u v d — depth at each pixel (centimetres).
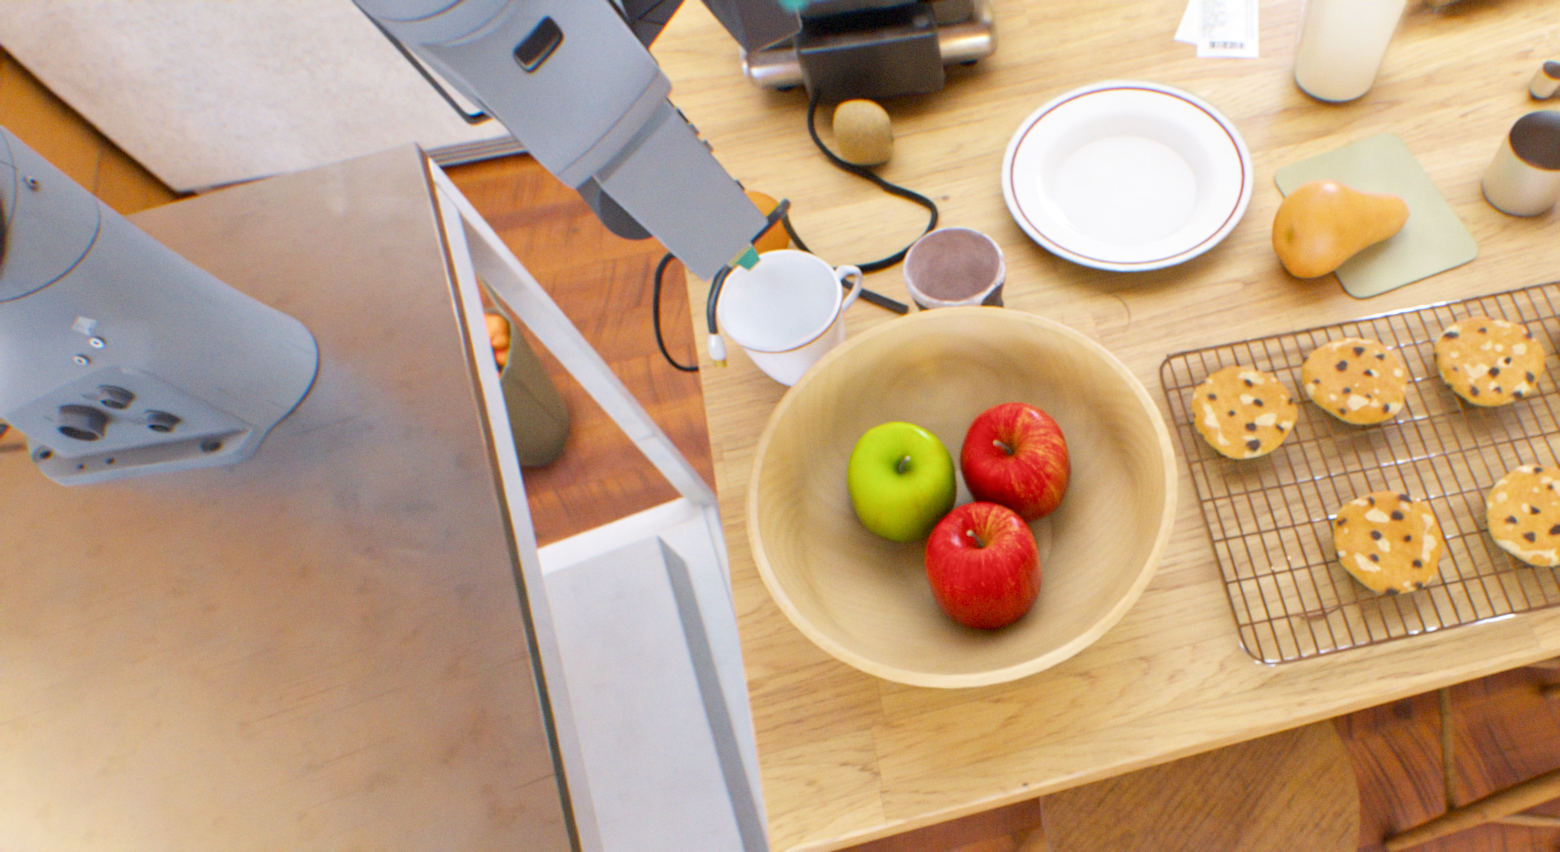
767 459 49.4
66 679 61.0
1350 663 52.9
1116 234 64.3
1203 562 55.5
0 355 58.8
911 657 50.0
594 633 119.5
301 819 57.2
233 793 58.0
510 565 63.4
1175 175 66.1
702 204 40.4
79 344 58.3
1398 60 70.3
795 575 49.2
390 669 60.7
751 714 52.7
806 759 51.7
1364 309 62.0
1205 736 51.6
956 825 141.0
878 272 64.2
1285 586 54.8
